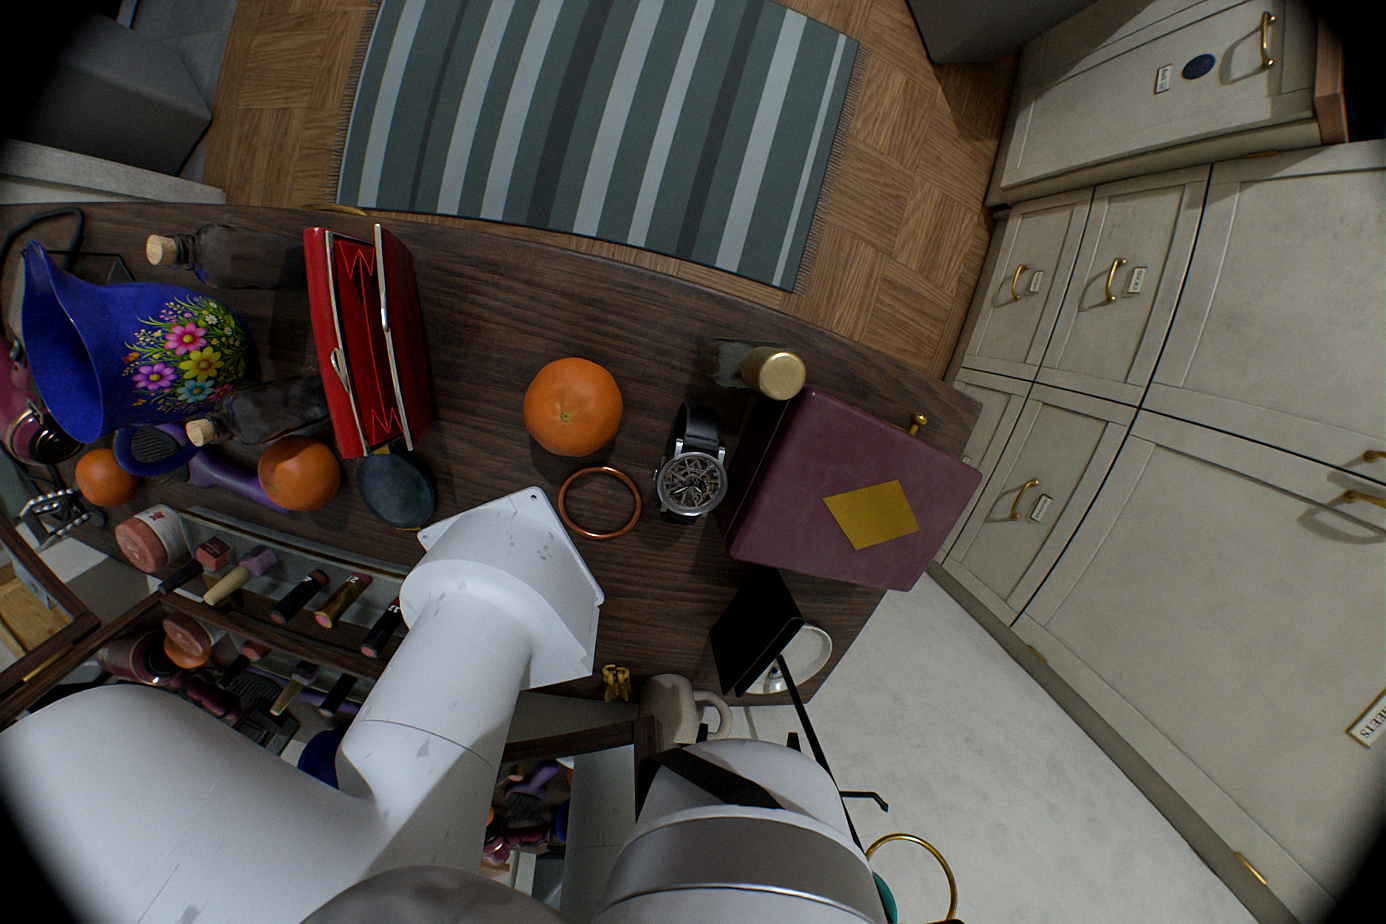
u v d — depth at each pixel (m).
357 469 0.229
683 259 0.849
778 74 0.667
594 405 0.196
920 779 0.363
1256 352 0.277
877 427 0.205
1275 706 0.184
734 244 0.849
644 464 0.267
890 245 0.901
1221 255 0.310
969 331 1.007
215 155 0.445
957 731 0.448
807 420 0.196
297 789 0.064
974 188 0.846
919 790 0.347
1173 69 0.267
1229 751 0.218
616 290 0.216
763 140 0.743
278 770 0.063
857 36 0.630
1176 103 0.287
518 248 0.195
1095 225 0.555
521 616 0.210
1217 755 0.231
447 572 0.195
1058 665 0.541
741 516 0.226
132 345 0.084
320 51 0.426
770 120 0.721
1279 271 0.225
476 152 0.650
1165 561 0.402
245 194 0.524
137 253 0.114
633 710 0.394
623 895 0.052
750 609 0.298
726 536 0.241
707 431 0.205
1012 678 0.594
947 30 0.553
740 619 0.306
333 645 0.294
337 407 0.137
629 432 0.256
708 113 0.698
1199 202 0.328
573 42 0.571
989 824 0.298
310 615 0.274
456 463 0.243
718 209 0.807
